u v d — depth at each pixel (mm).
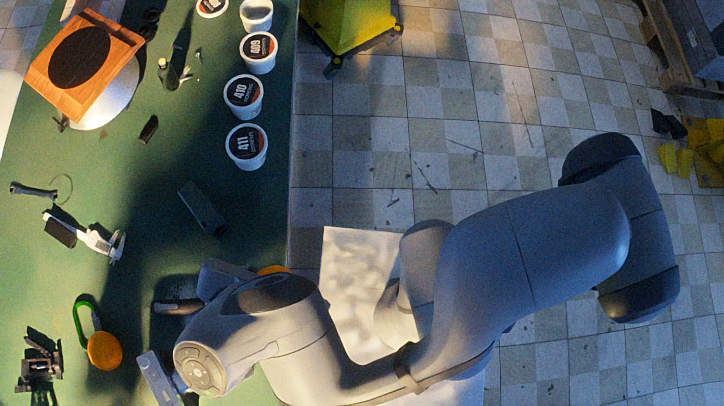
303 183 1815
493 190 1878
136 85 976
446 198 1848
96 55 856
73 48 859
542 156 1953
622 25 2308
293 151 1853
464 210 1839
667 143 1995
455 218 1825
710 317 1784
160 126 978
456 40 2107
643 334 1734
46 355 774
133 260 880
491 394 1617
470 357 441
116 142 957
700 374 1691
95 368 799
